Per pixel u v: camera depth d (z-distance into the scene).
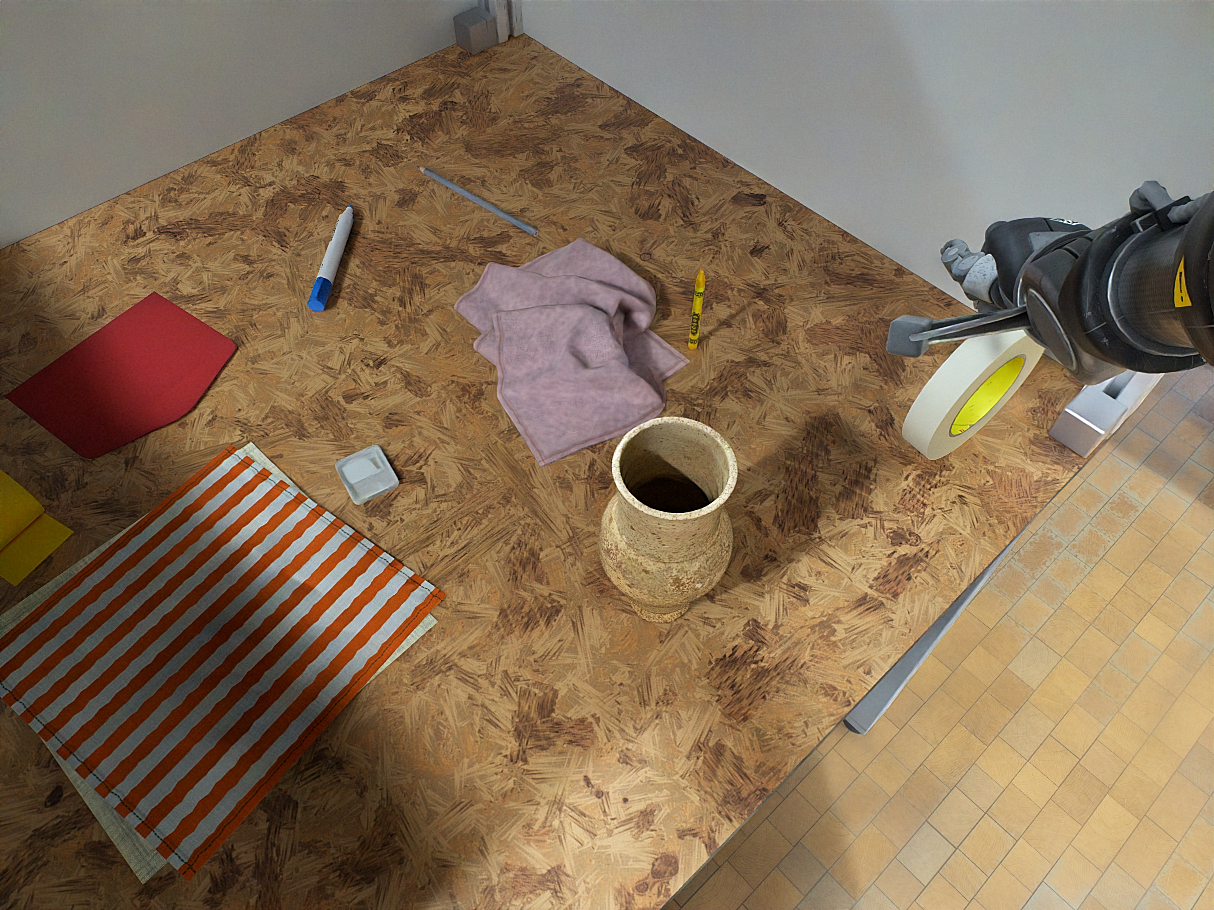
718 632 0.632
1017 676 1.446
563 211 0.906
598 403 0.745
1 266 0.862
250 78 0.944
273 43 0.937
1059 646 1.477
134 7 0.824
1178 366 0.337
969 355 0.625
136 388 0.766
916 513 0.690
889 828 1.309
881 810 1.324
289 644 0.625
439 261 0.863
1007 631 1.493
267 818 0.558
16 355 0.792
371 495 0.696
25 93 0.806
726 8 0.841
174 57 0.877
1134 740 1.383
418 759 0.579
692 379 0.772
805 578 0.657
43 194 0.871
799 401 0.757
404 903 0.529
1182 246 0.236
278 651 0.622
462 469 0.716
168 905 0.529
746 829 1.309
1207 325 0.222
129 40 0.839
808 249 0.871
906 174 0.791
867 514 0.689
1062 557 1.576
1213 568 1.562
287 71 0.968
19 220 0.871
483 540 0.677
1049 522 1.619
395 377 0.775
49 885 0.535
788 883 1.265
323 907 0.528
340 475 0.707
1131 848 1.290
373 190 0.928
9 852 0.547
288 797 0.566
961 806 1.326
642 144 0.973
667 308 0.823
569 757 0.580
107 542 0.676
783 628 0.633
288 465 0.719
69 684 0.608
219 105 0.939
